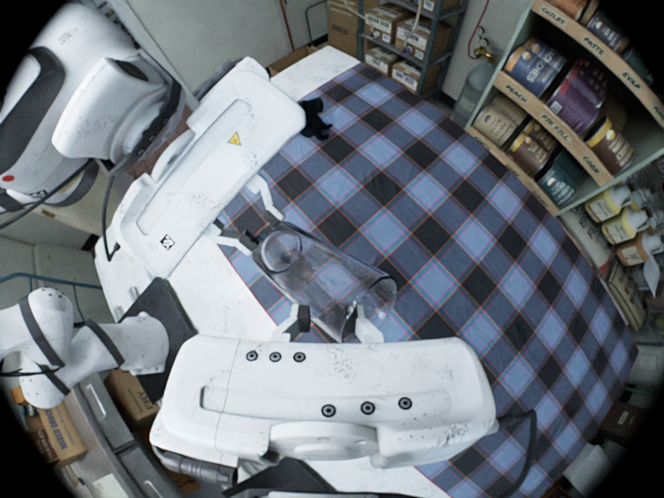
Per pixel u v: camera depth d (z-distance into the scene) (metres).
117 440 0.595
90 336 0.347
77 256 1.552
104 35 0.096
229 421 0.098
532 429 0.093
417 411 0.108
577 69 0.511
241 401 0.112
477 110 0.919
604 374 0.427
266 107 0.167
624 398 0.917
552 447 0.401
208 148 0.169
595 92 0.494
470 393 0.108
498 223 0.590
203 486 0.968
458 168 0.639
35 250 1.150
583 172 0.778
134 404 0.874
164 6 0.907
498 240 0.579
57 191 0.134
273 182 0.681
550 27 0.650
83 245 1.682
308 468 0.481
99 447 0.499
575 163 0.793
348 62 0.790
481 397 0.102
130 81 0.094
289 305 0.593
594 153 0.561
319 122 0.667
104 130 0.105
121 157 0.150
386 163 0.662
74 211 0.858
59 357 0.246
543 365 0.479
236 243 0.209
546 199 0.904
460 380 0.119
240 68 0.160
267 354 0.139
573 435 0.396
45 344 0.220
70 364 0.277
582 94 0.499
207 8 1.120
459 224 0.600
